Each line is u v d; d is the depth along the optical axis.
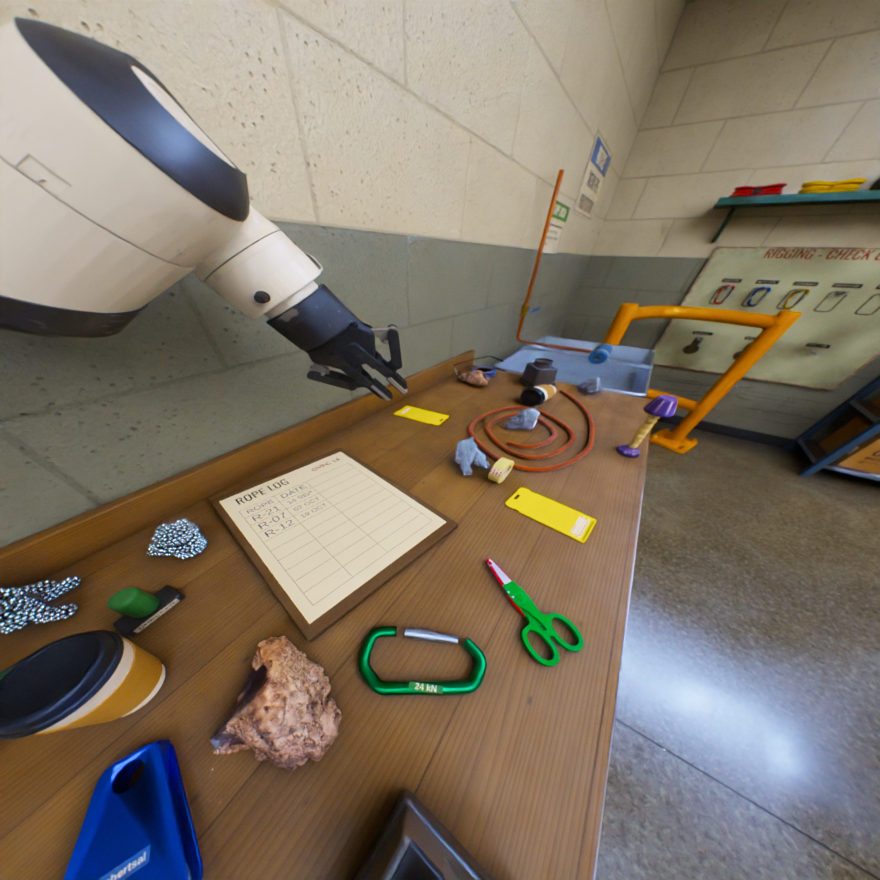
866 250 1.385
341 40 0.363
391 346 0.330
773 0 1.162
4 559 0.312
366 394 0.693
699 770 0.728
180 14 0.261
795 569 1.218
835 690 0.871
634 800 0.683
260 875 0.186
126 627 0.296
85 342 0.304
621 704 0.831
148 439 0.387
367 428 0.672
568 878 0.188
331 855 0.193
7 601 0.284
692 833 0.646
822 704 0.842
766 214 1.479
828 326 1.585
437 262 0.701
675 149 1.499
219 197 0.154
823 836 0.646
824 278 1.495
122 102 0.119
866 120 1.212
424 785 0.220
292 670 0.252
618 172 1.575
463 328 0.957
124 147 0.123
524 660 0.290
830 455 1.633
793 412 1.891
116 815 0.193
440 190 0.605
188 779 0.219
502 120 0.661
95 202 0.133
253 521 0.418
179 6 0.259
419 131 0.505
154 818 0.192
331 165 0.417
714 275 1.684
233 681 0.270
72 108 0.113
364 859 0.192
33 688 0.194
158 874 0.175
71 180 0.126
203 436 0.443
